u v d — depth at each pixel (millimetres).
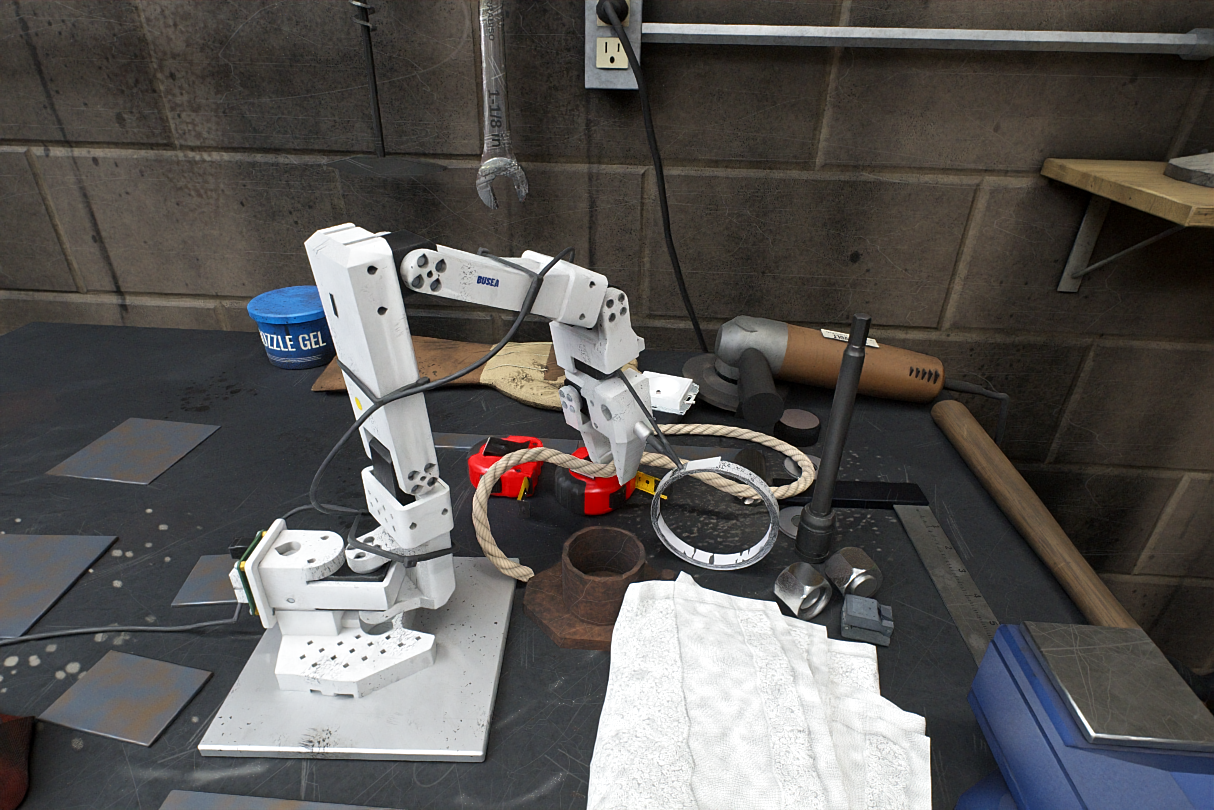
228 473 606
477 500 473
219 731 372
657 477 613
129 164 866
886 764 351
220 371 786
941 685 420
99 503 564
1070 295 861
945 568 507
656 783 320
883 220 832
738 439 674
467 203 859
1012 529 556
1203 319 864
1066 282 846
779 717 361
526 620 460
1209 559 1046
